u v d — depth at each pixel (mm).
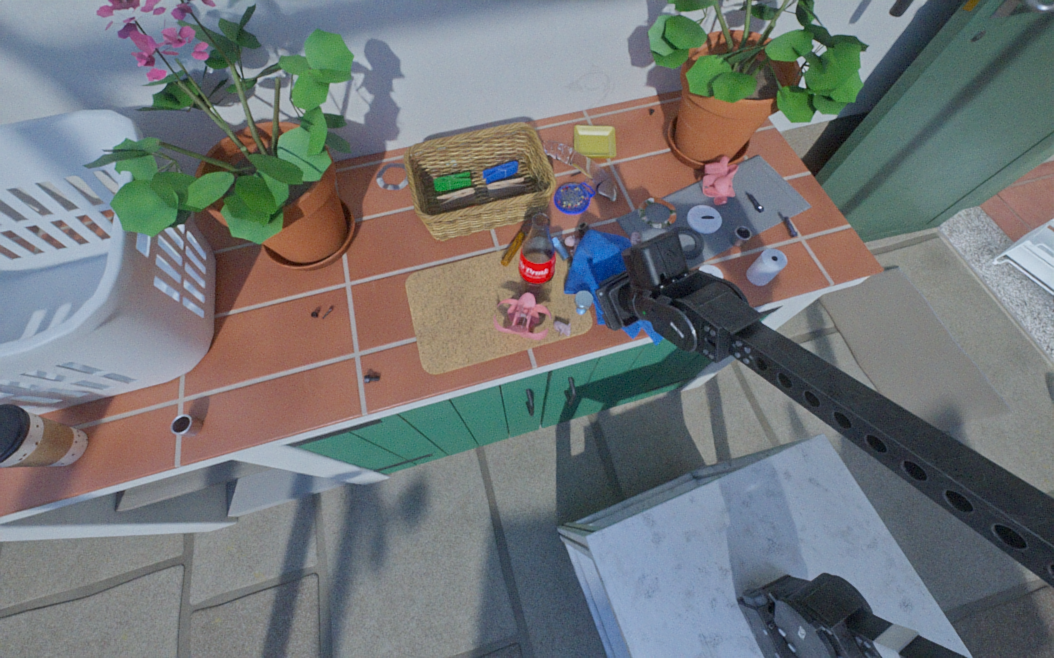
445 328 735
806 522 710
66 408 681
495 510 1382
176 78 636
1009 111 1207
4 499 624
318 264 762
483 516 1371
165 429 667
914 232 1837
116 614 1262
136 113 717
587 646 1225
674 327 483
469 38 761
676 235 512
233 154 699
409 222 836
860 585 671
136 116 721
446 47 764
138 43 418
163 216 522
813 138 1328
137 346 577
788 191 861
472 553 1327
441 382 697
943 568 1304
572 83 903
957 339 1625
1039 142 1394
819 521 710
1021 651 1216
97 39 616
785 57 594
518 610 1266
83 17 590
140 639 1236
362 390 692
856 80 678
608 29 820
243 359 716
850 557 688
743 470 745
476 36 762
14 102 655
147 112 720
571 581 1293
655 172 888
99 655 1221
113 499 968
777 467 747
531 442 1469
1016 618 1249
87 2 578
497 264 790
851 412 342
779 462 751
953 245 1811
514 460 1443
